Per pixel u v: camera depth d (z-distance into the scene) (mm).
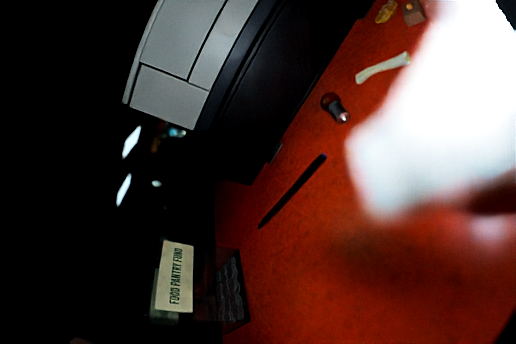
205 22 195
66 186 1785
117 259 5843
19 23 309
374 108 160
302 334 144
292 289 178
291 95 265
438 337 58
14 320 456
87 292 3039
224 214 426
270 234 247
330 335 121
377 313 100
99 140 2513
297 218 211
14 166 773
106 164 3190
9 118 603
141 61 204
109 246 5018
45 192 1321
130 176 6000
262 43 217
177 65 219
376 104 158
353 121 180
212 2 182
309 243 183
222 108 258
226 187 474
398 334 80
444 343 52
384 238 119
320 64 244
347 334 110
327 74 243
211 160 302
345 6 197
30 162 988
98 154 2649
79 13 843
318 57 238
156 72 217
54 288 1520
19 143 788
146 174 8761
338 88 214
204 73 233
